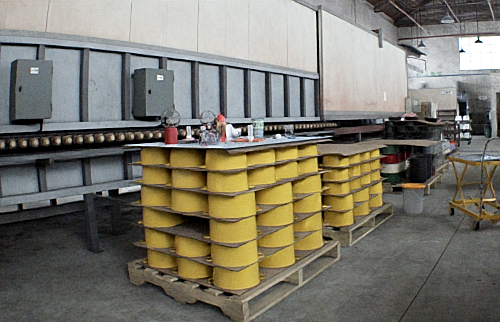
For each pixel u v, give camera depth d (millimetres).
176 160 2247
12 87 2244
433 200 5094
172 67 3946
